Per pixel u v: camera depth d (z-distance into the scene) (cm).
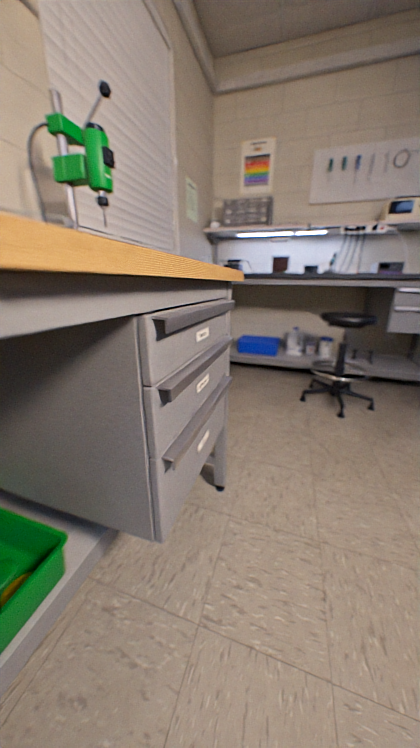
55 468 49.9
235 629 58.4
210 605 62.7
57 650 54.6
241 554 74.7
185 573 69.5
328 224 189.3
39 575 47.0
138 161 131.8
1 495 73.3
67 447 46.9
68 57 88.1
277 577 69.0
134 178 128.1
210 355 55.5
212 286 61.0
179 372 44.5
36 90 77.5
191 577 68.6
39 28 76.3
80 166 63.5
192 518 85.8
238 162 221.4
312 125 198.8
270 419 149.4
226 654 54.5
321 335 241.8
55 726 45.3
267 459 115.3
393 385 204.0
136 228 135.7
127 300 30.4
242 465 111.2
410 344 218.9
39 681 50.4
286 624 59.5
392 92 180.3
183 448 45.0
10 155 72.3
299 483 101.7
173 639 56.6
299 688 50.1
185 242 188.4
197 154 193.6
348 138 194.4
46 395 44.4
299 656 54.4
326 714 47.1
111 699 48.4
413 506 92.0
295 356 220.4
